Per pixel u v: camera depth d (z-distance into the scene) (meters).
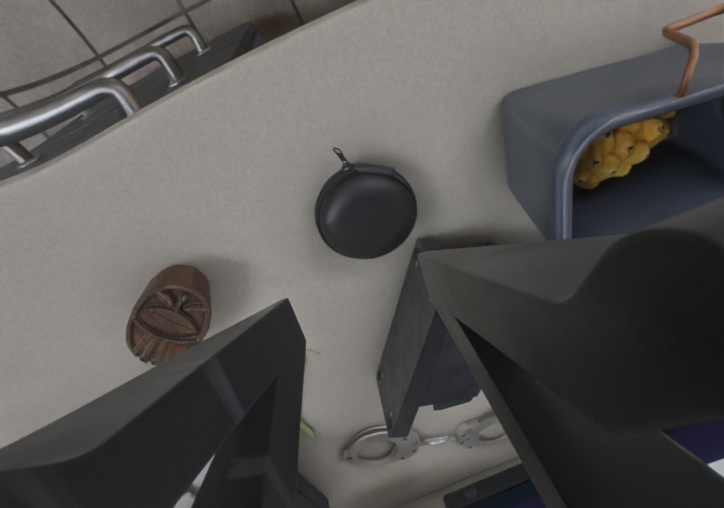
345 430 0.526
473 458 0.623
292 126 0.315
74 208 0.313
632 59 0.328
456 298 0.066
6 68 0.866
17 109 0.520
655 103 0.219
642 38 0.329
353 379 0.479
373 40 0.294
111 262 0.344
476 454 0.619
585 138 0.222
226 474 0.062
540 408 0.057
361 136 0.330
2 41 0.846
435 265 0.073
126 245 0.339
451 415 0.553
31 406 0.409
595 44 0.325
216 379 0.055
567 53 0.325
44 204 0.306
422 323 0.361
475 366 0.070
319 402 0.488
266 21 0.911
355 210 0.324
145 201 0.323
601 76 0.312
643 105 0.220
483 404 0.554
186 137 0.304
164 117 0.293
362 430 0.533
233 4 0.878
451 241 0.401
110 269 0.347
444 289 0.072
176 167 0.314
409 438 0.543
